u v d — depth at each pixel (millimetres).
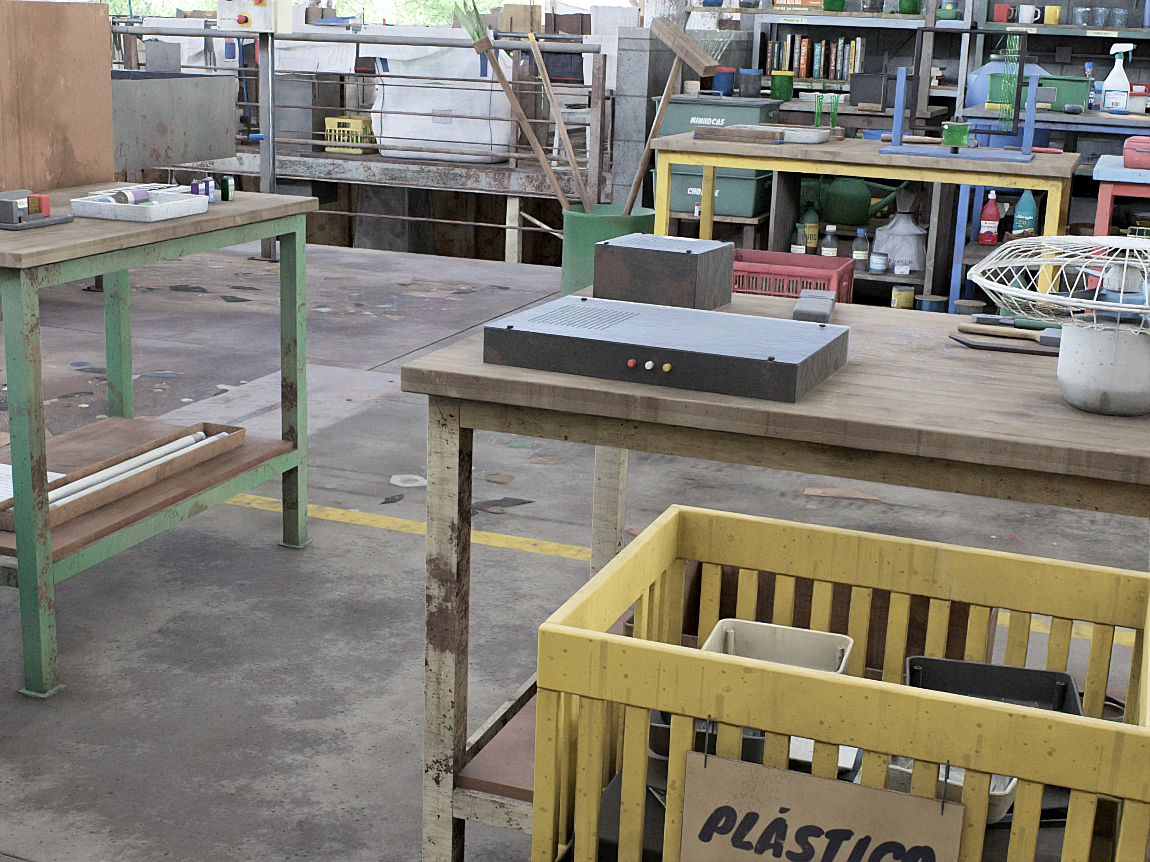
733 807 1123
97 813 2201
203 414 4372
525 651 2830
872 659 2140
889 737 1071
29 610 2534
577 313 1821
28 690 2576
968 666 1318
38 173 3114
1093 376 1588
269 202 3075
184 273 6704
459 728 1848
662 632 1449
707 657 1107
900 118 4602
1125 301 1582
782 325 1796
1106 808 1364
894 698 1063
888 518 3684
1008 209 8269
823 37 8708
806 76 8511
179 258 7100
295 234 3156
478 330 5713
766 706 1098
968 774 1058
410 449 4117
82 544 2634
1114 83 6158
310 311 5955
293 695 2611
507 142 12205
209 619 2921
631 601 1330
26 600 2531
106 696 2577
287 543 3337
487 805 1840
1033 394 1687
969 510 3770
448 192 17095
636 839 1163
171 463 2987
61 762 2345
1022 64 4465
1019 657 1363
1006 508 3797
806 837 1108
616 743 1348
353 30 12206
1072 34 7863
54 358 5014
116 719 2495
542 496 3755
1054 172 4281
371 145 7398
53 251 2419
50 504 2703
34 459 2469
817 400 1622
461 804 1853
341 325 5711
